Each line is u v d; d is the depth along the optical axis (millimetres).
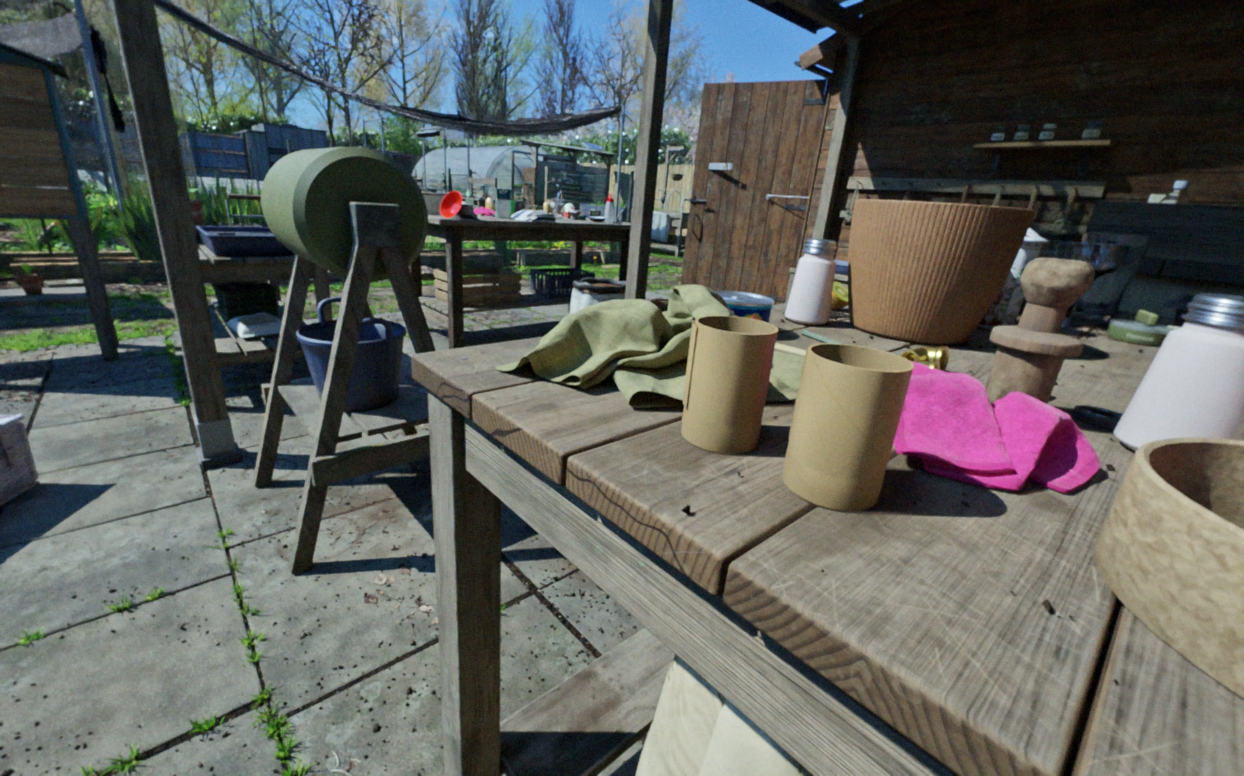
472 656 541
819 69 4025
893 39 3495
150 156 1450
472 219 2943
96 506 1516
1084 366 583
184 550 1368
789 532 247
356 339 1239
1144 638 197
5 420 1500
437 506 502
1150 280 1125
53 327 3106
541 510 373
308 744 921
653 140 2607
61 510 1488
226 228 2361
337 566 1349
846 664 188
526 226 3158
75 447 1820
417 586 1301
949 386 343
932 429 328
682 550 243
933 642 188
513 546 1473
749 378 303
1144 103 2695
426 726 966
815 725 225
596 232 3602
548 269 3989
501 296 3433
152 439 1910
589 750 643
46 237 4322
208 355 1669
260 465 1645
